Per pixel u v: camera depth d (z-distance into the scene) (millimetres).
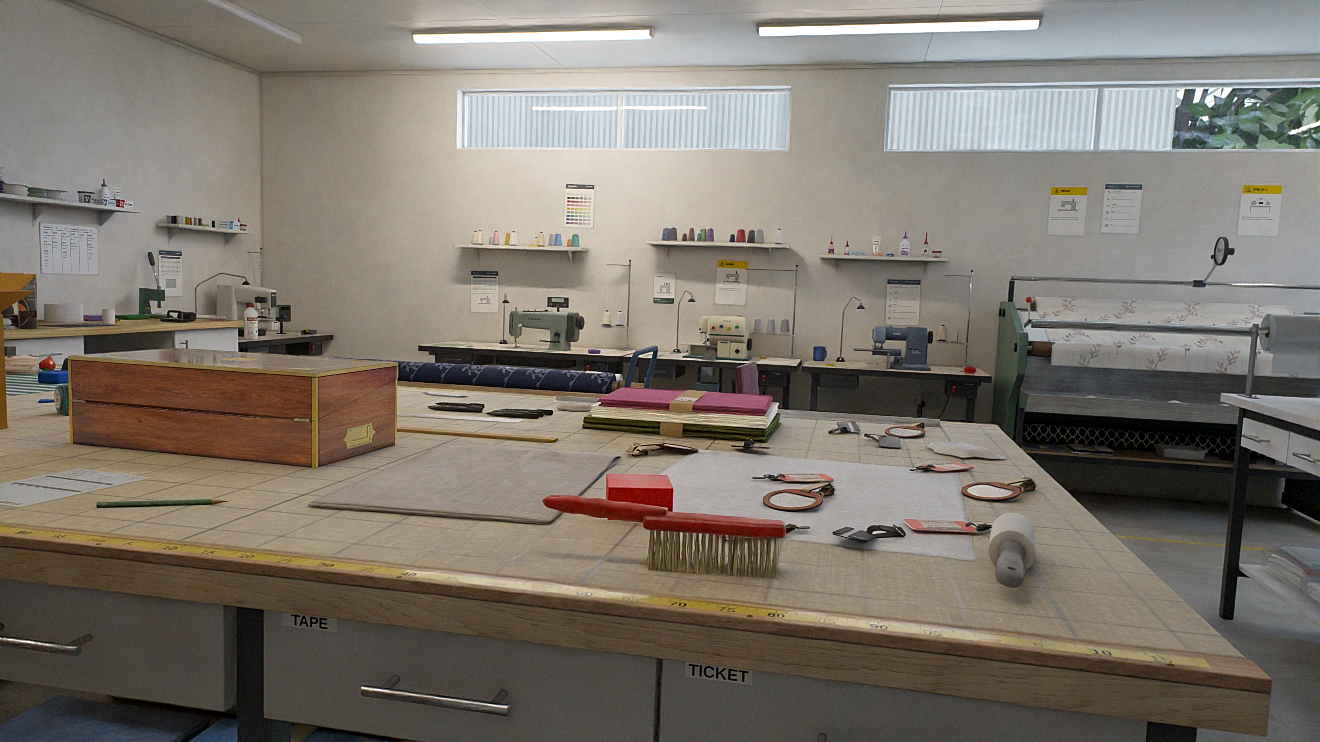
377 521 1221
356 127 6832
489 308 6730
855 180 6095
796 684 943
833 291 6190
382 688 1003
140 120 5847
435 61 6384
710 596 974
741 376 4440
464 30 5557
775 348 6309
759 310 6309
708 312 6387
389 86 6746
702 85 6255
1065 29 5100
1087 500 5704
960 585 1043
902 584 1038
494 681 1016
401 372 4185
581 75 6430
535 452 1680
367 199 6865
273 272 7090
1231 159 5611
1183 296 5735
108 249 5656
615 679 985
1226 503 5774
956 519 1348
